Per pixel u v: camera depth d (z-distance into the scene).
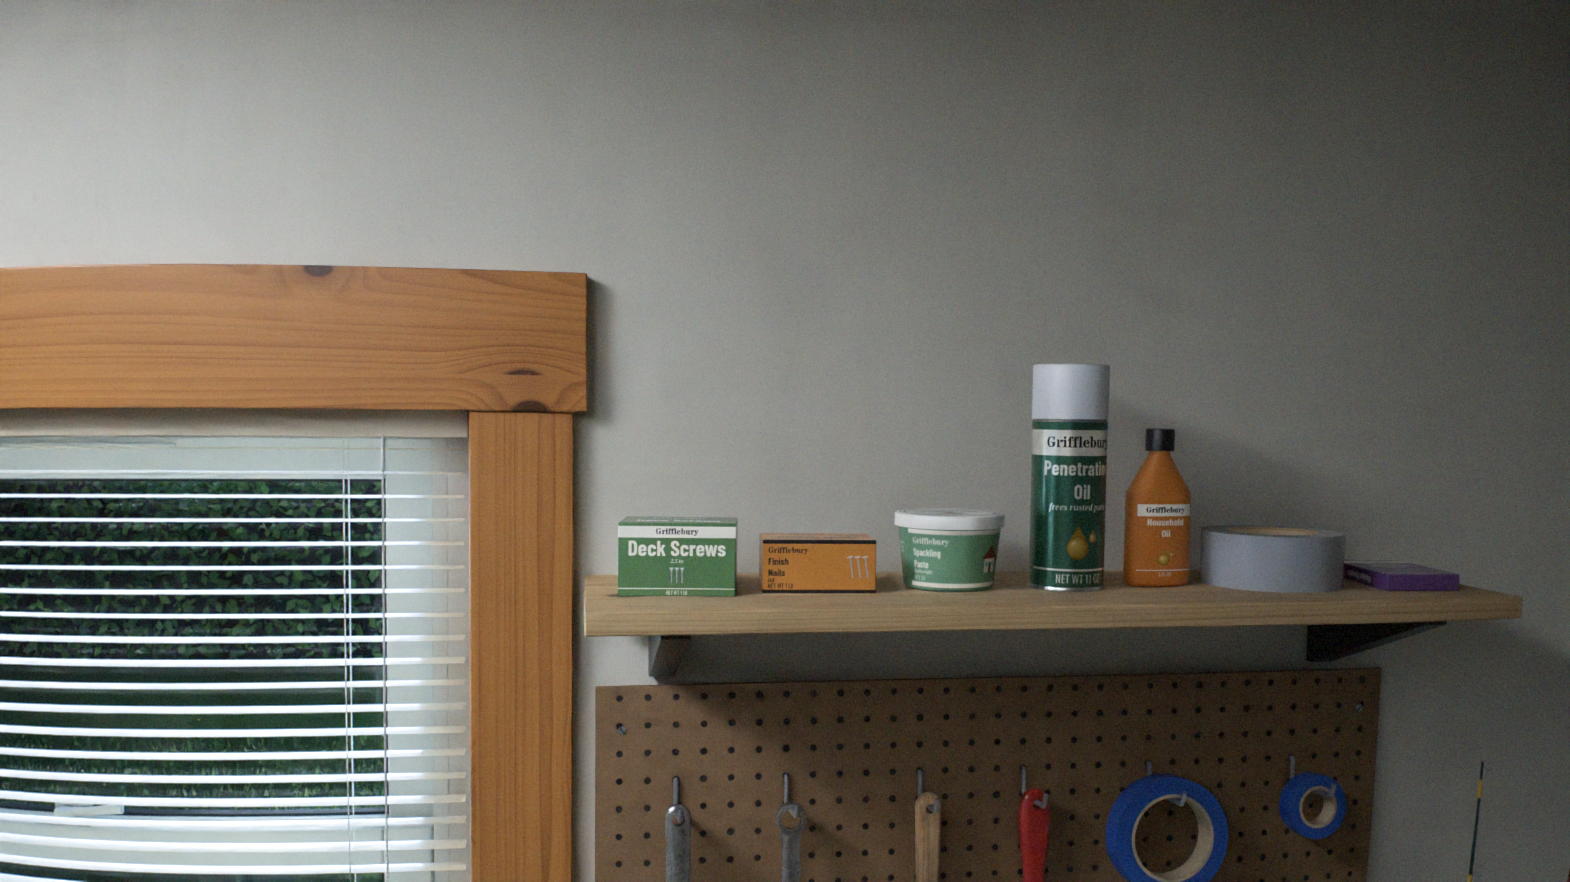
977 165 1.212
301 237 1.116
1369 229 1.284
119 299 1.072
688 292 1.175
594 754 1.188
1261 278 1.268
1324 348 1.284
